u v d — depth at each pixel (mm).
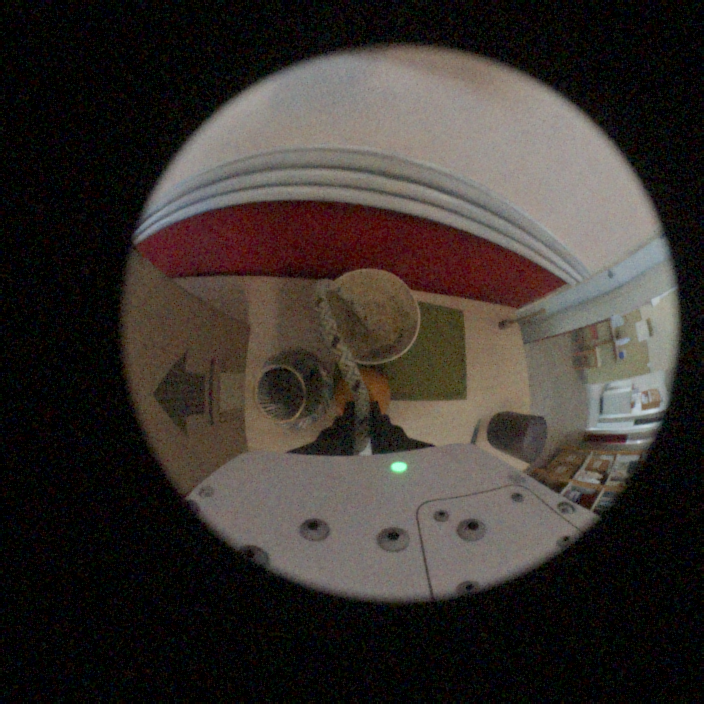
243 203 99
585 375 1688
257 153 60
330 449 53
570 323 689
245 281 204
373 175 106
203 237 121
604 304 470
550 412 1249
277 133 54
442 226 169
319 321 98
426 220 162
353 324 214
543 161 70
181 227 81
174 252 108
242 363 163
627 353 967
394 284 205
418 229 176
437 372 243
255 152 59
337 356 95
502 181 105
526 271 240
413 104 52
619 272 382
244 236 150
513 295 335
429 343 255
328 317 99
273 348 192
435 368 244
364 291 214
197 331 88
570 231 134
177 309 61
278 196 106
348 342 188
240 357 160
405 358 237
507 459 224
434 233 181
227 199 85
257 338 188
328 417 185
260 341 188
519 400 274
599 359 1253
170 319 53
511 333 323
